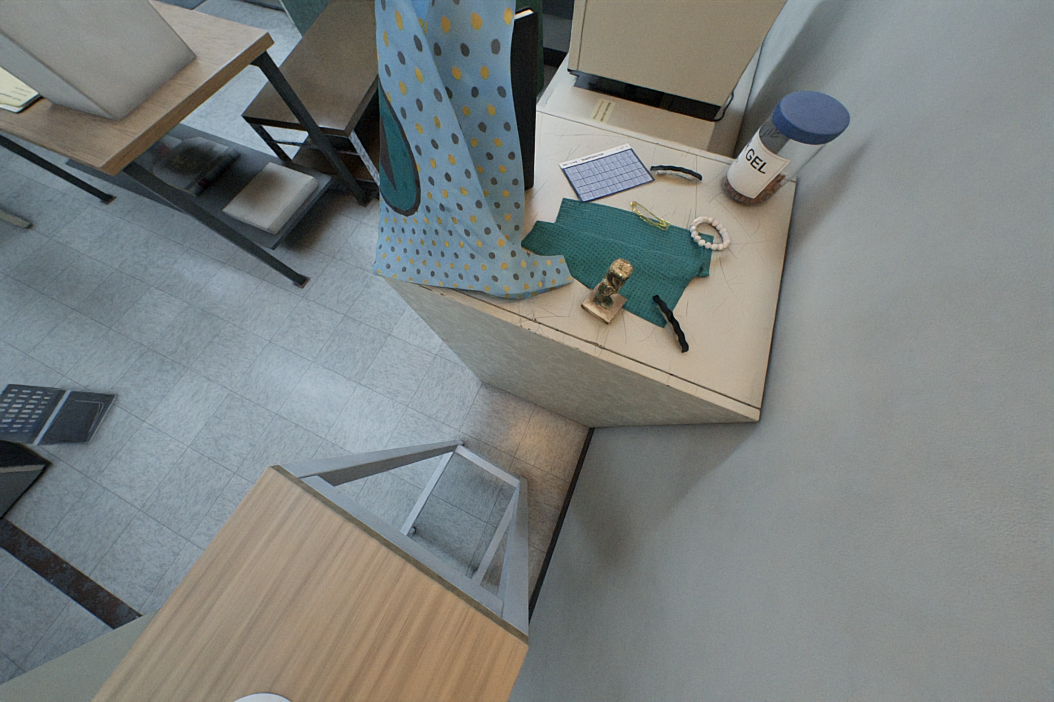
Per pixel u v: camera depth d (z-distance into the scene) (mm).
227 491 1231
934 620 167
